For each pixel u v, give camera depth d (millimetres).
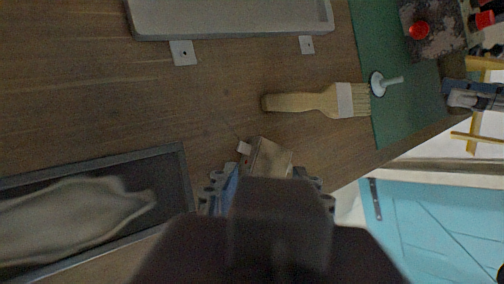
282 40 361
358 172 434
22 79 209
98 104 236
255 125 328
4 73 203
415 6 504
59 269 198
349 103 406
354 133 435
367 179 1676
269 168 298
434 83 600
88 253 208
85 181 211
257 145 293
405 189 1488
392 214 1590
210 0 299
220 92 304
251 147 302
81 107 229
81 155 227
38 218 194
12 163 203
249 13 328
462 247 1322
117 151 242
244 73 324
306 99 358
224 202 199
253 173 286
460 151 1283
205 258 90
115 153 241
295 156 361
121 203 224
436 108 597
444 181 1313
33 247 192
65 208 203
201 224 111
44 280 209
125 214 226
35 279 190
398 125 504
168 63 273
